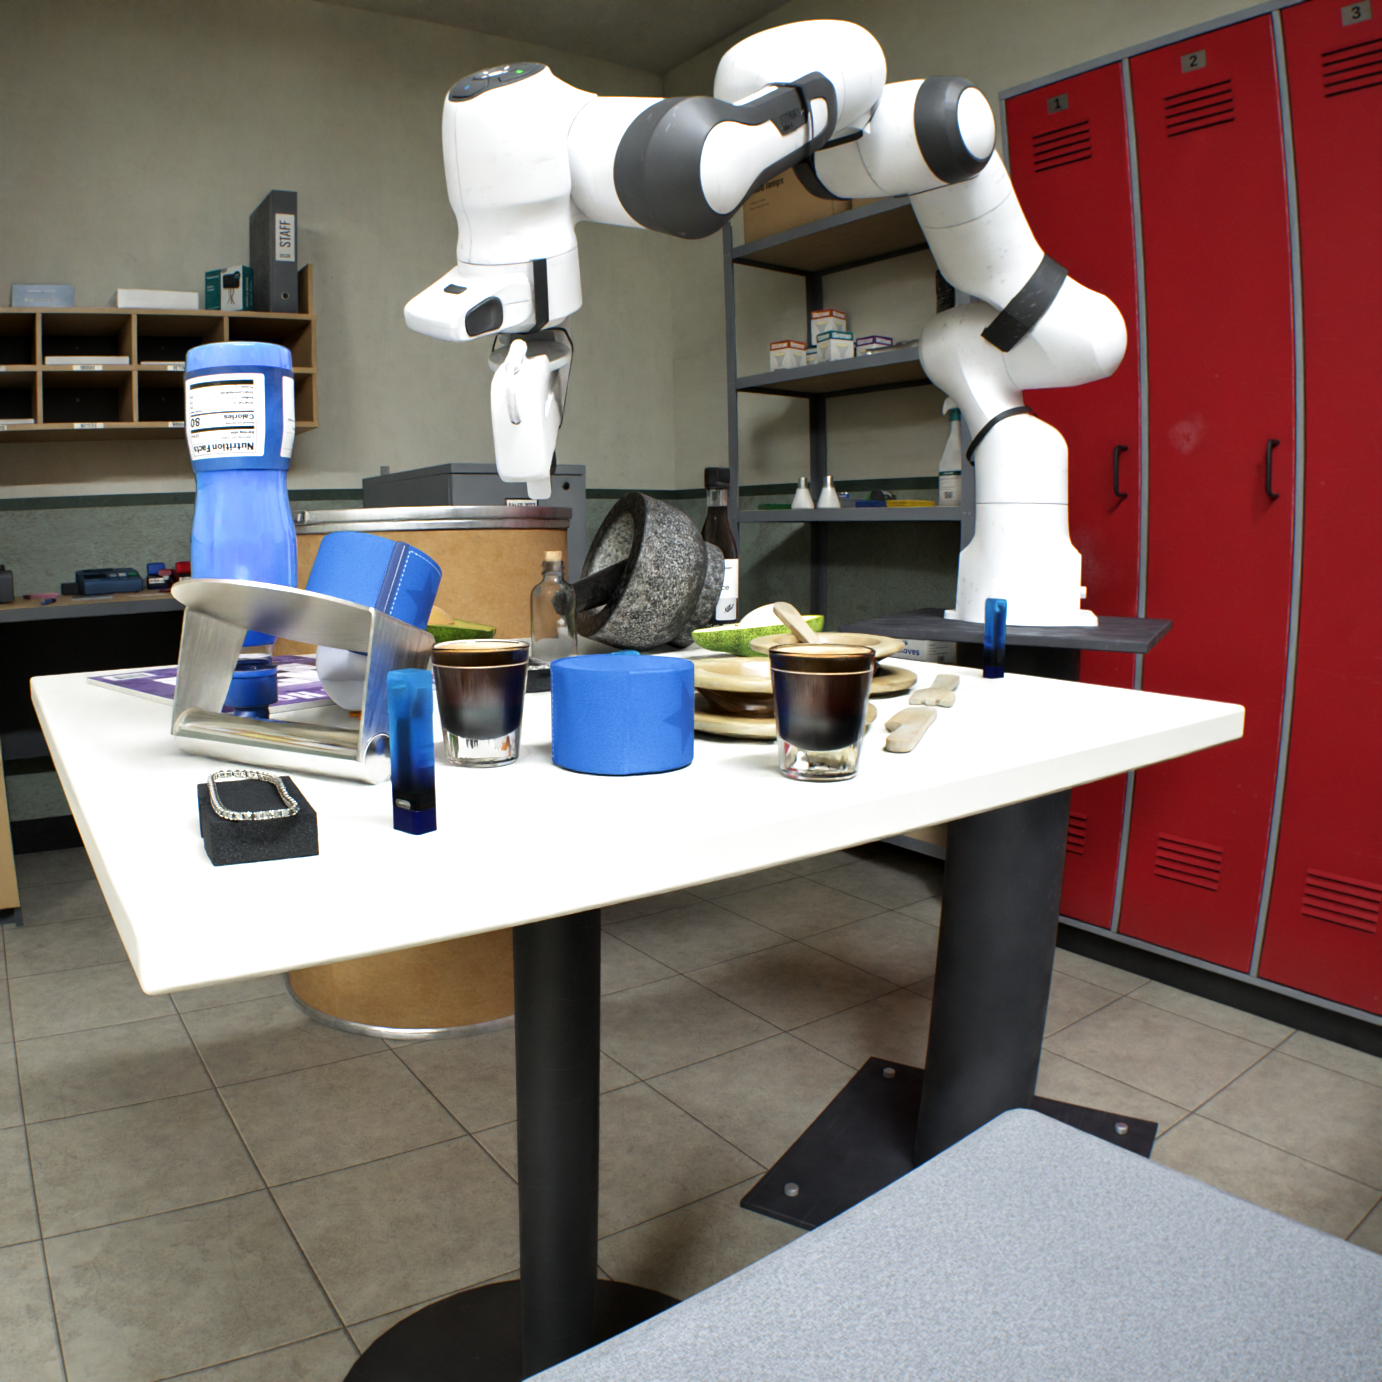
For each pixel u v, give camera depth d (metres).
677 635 1.004
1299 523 1.478
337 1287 1.112
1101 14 2.023
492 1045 1.729
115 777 0.512
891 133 0.871
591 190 0.698
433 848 0.389
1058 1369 0.396
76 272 2.693
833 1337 0.437
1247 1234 0.464
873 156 0.898
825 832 0.441
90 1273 1.111
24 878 2.606
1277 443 1.489
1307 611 1.481
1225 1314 0.410
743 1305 0.466
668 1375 0.422
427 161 3.137
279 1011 1.862
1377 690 1.385
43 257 2.643
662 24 3.097
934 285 2.610
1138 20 1.947
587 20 3.077
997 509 1.122
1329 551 1.437
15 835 2.805
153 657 2.843
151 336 2.811
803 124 0.722
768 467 3.291
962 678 0.798
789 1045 1.684
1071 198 1.771
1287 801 1.534
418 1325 1.036
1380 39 1.215
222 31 2.771
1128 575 1.783
